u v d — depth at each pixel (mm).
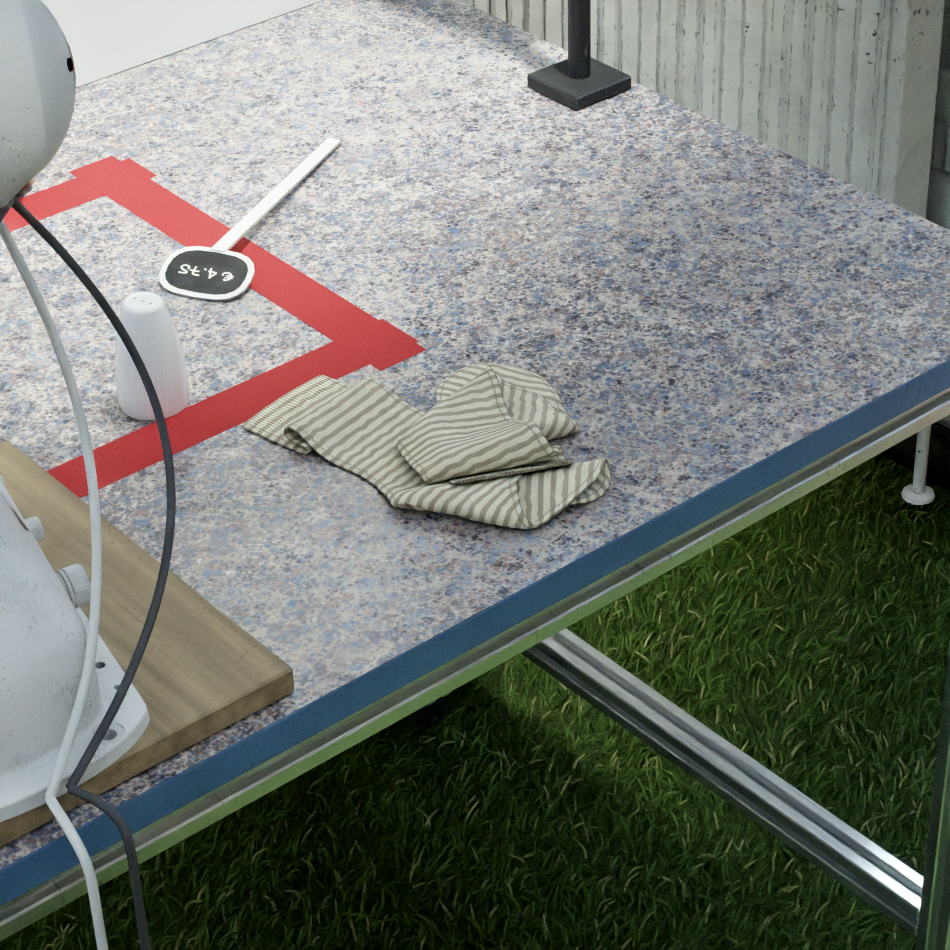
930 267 1694
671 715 2224
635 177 1814
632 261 1711
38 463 1523
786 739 2538
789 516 2858
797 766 2503
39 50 1134
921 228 1740
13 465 1490
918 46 2564
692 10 2796
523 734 2542
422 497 1459
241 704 1308
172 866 2406
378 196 1800
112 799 1266
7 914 1263
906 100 2591
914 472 2844
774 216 1759
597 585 1480
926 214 2763
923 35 2562
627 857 2397
